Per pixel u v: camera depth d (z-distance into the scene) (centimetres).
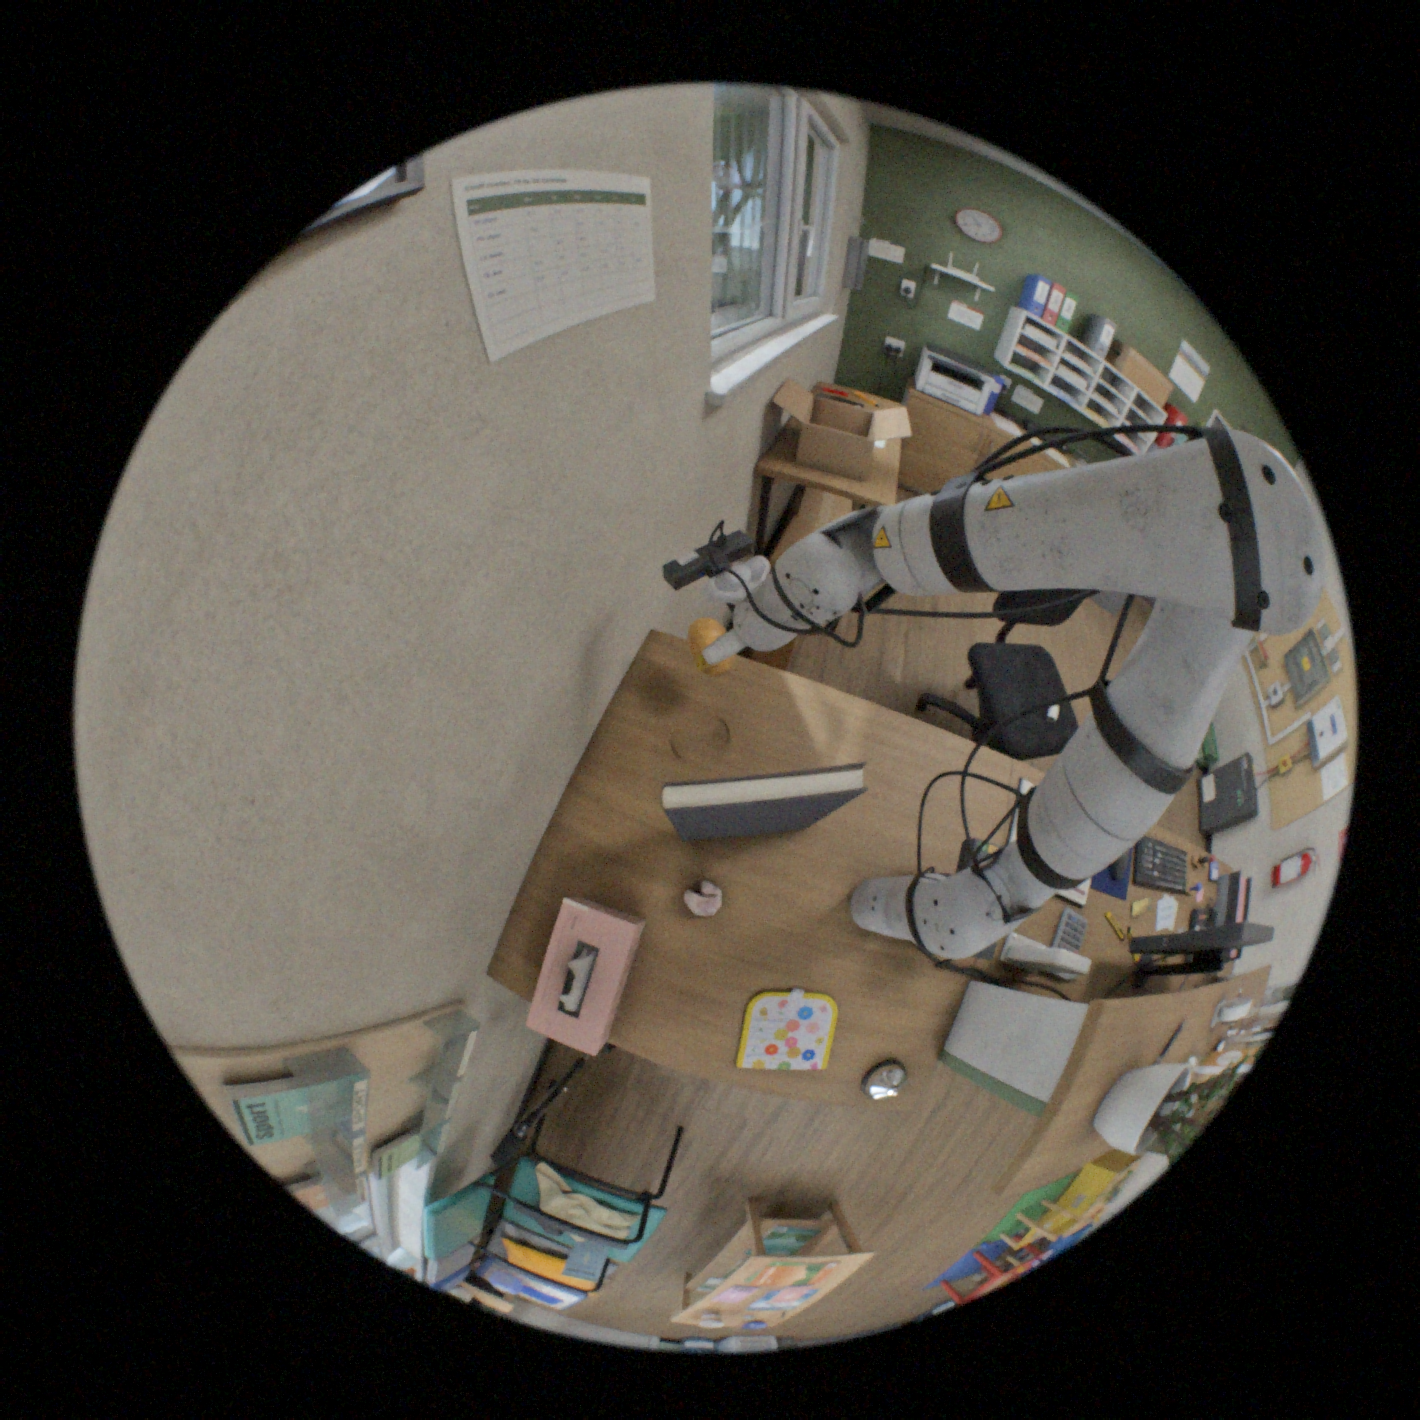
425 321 12.0
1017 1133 68.3
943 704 143.4
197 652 7.9
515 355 21.6
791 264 64.4
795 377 109.6
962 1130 77.4
